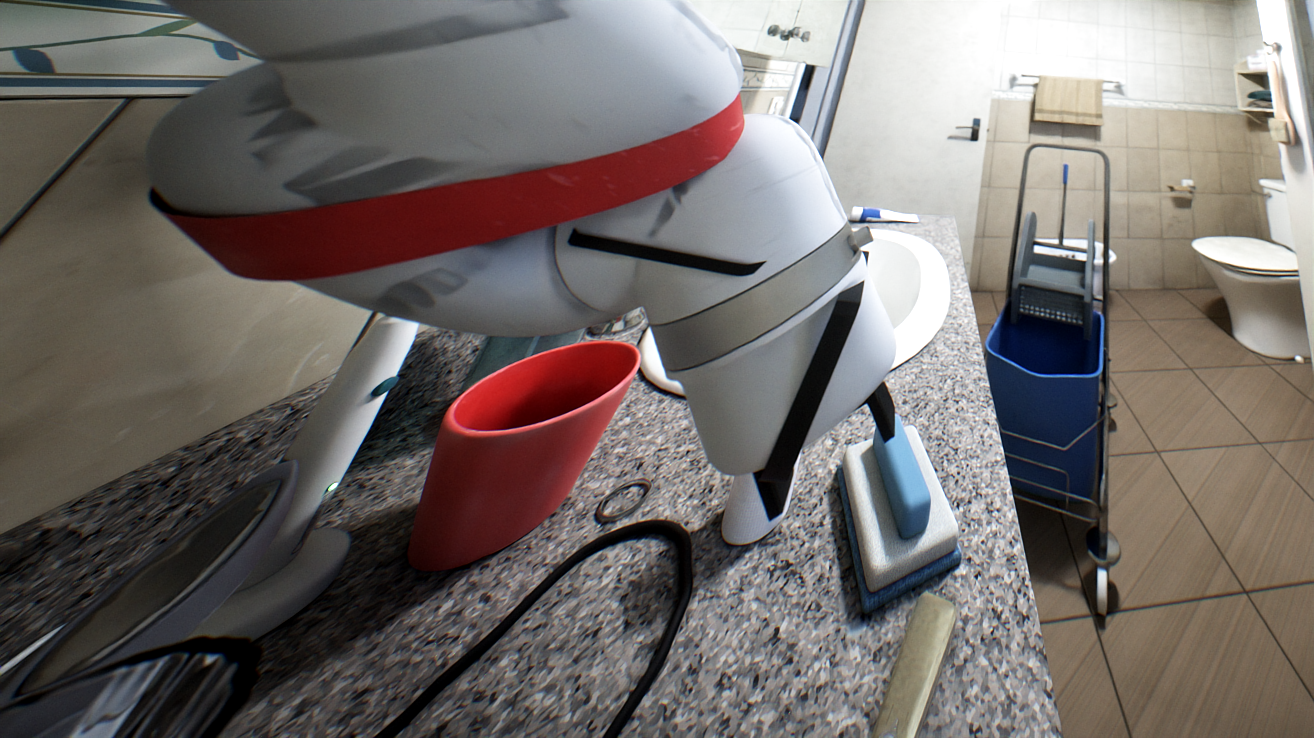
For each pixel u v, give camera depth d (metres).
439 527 0.254
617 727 0.194
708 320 0.142
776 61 1.108
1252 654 0.722
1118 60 2.565
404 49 0.095
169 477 0.240
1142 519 0.943
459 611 0.234
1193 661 0.708
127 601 0.141
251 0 0.083
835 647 0.230
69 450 0.218
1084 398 0.943
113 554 0.226
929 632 0.231
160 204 0.099
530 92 0.109
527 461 0.270
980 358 0.487
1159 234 2.223
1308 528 0.948
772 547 0.276
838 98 2.018
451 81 0.100
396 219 0.107
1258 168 2.436
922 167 1.963
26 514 0.210
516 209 0.120
